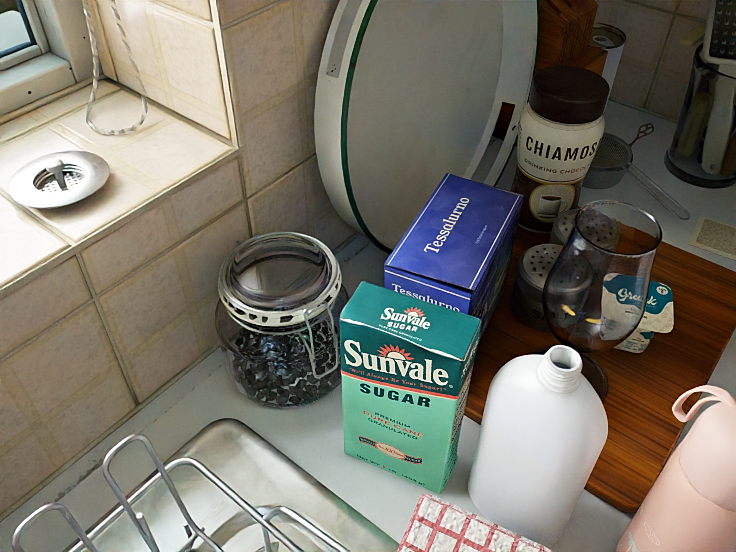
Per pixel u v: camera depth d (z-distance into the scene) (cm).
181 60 54.4
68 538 52.3
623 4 91.6
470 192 61.2
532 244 75.2
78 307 50.1
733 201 82.9
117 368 56.4
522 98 80.9
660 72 93.5
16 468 52.5
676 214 78.7
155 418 60.2
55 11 58.0
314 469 56.6
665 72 93.1
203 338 64.0
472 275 53.5
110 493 55.0
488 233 57.1
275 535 42.6
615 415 59.2
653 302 61.9
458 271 53.8
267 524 43.0
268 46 53.4
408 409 48.7
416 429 49.9
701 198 83.3
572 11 79.8
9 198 51.0
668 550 43.1
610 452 56.5
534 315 65.1
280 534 42.5
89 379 54.4
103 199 50.9
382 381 47.9
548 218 74.6
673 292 70.0
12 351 47.3
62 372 51.8
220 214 58.1
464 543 44.9
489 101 82.1
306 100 60.1
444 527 45.5
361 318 45.3
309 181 66.1
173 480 55.6
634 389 61.2
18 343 47.2
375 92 64.3
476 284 52.8
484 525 45.3
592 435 41.4
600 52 85.1
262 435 59.0
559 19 78.2
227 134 56.0
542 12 78.2
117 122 58.6
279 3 52.4
